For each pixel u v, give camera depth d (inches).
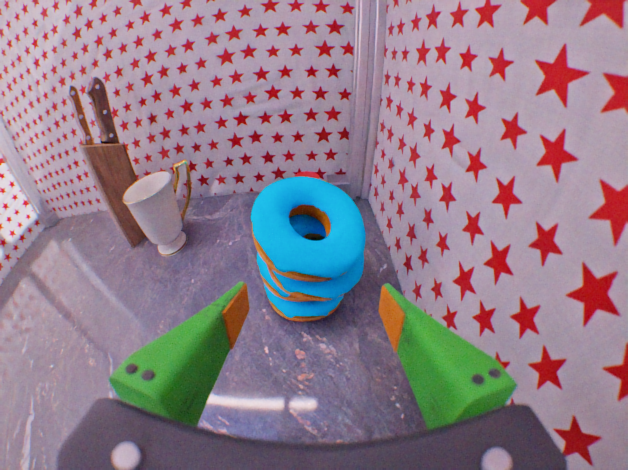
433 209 8.08
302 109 13.84
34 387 4.37
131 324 9.15
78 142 11.82
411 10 5.93
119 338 8.38
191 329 2.79
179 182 16.68
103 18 6.01
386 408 7.03
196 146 14.81
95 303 9.63
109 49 7.81
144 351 2.05
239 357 8.74
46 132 9.85
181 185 16.90
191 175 16.41
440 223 7.63
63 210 16.17
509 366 3.61
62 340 7.15
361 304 10.85
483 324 4.99
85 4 4.67
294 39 10.39
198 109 12.90
